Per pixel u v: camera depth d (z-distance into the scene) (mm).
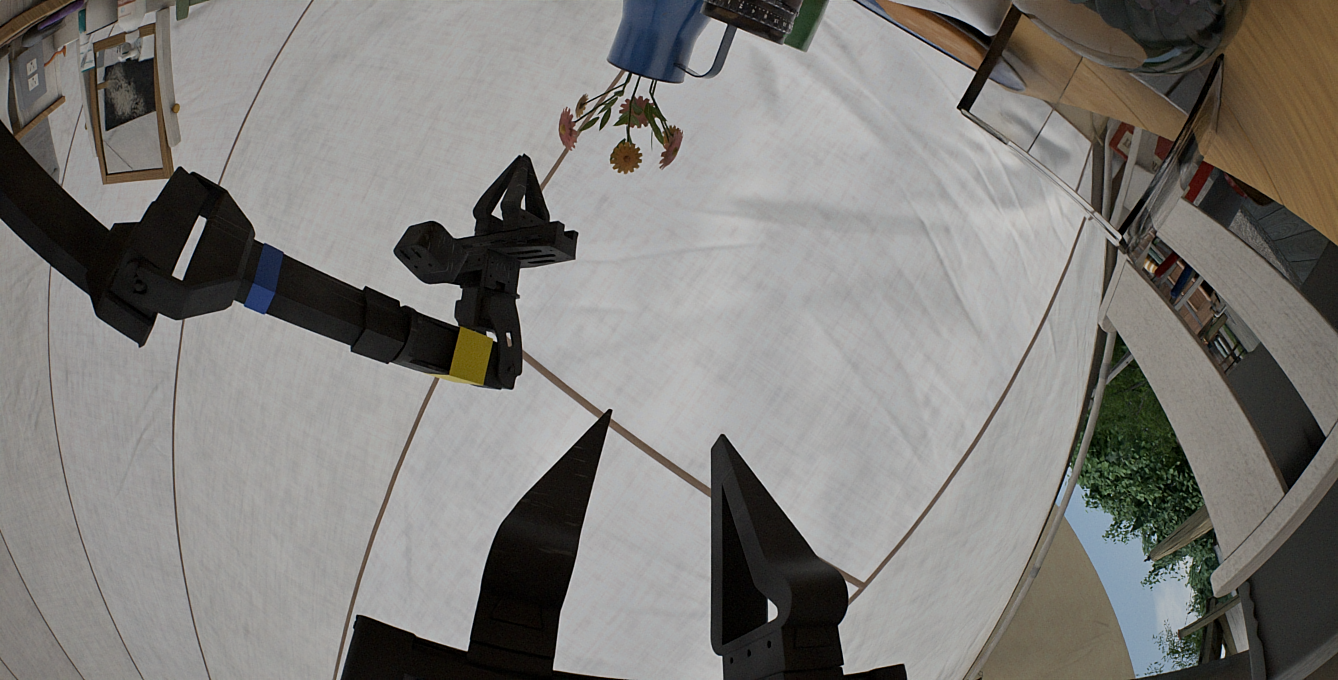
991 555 751
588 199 742
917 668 763
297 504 602
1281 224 531
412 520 638
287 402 619
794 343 657
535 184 410
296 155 659
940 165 712
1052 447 797
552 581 84
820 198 699
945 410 631
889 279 669
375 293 281
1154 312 288
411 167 709
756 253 688
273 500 588
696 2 392
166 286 119
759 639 104
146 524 450
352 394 655
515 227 375
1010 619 958
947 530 639
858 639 615
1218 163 86
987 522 696
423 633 583
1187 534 1998
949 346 648
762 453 628
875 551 594
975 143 724
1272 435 197
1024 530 844
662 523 613
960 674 1049
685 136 750
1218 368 181
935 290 664
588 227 727
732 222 702
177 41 479
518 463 644
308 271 231
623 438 642
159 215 120
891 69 775
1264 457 103
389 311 282
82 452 345
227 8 553
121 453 436
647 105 513
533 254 376
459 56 739
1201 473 176
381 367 673
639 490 624
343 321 240
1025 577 1334
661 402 650
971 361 643
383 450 662
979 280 667
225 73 595
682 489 622
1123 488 23655
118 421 441
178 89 516
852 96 754
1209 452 172
